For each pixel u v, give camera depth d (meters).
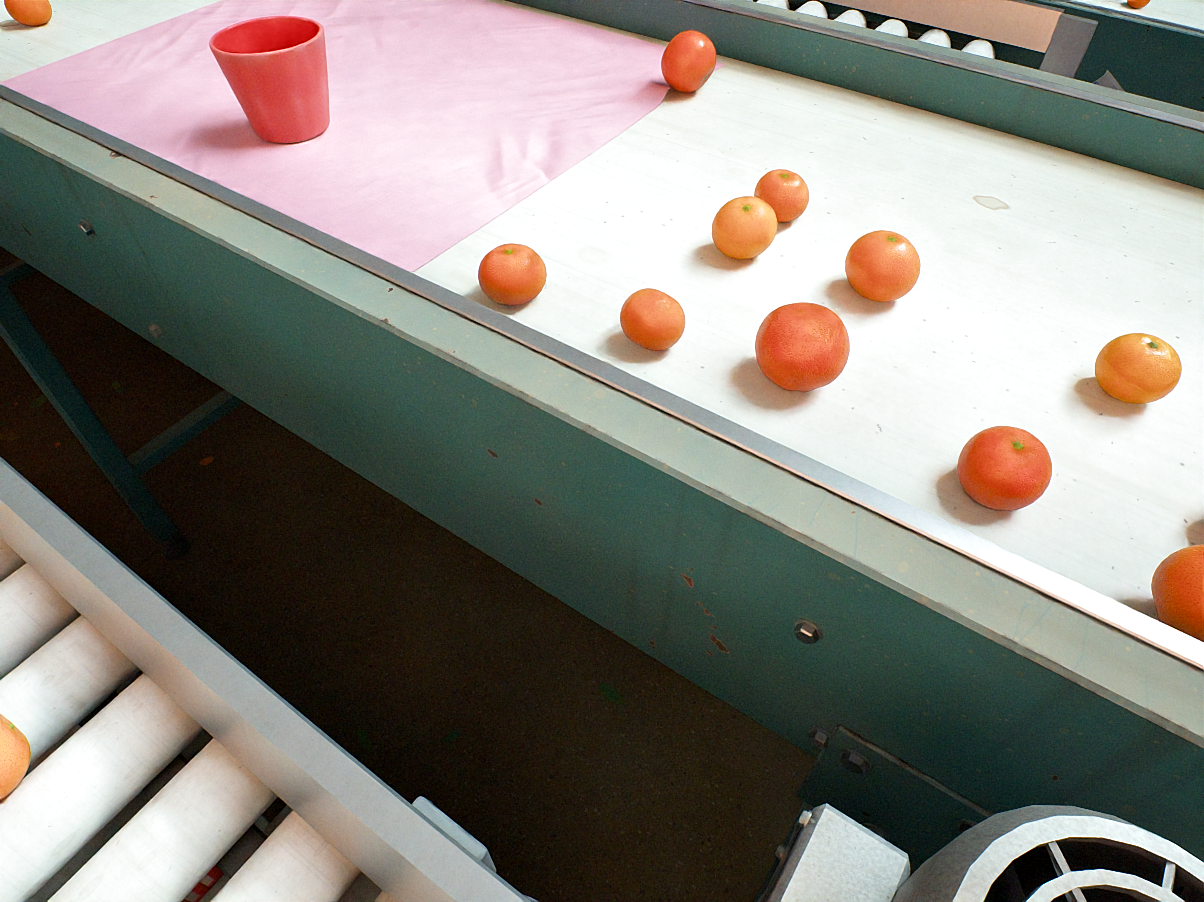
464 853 0.366
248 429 2.212
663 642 0.561
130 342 2.470
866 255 0.578
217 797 0.441
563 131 0.799
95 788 0.449
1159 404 0.532
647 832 1.492
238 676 0.425
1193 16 2.012
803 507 0.405
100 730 0.463
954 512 0.468
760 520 0.403
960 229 0.681
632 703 1.669
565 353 0.482
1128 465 0.494
